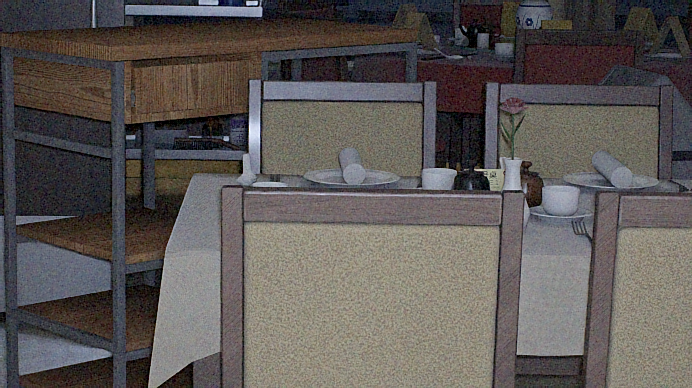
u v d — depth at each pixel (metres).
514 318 2.476
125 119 3.996
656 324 2.491
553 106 3.904
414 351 2.492
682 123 4.905
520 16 6.630
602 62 5.661
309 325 2.479
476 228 2.436
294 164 3.880
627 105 3.911
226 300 2.467
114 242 4.039
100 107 4.063
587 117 3.902
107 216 4.551
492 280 2.458
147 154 4.662
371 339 2.486
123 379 4.100
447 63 6.132
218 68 4.170
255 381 2.507
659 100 3.911
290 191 2.419
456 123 7.710
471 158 8.124
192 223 3.022
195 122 8.052
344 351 2.492
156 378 2.798
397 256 2.445
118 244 4.033
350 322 2.477
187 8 7.371
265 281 2.457
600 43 5.643
